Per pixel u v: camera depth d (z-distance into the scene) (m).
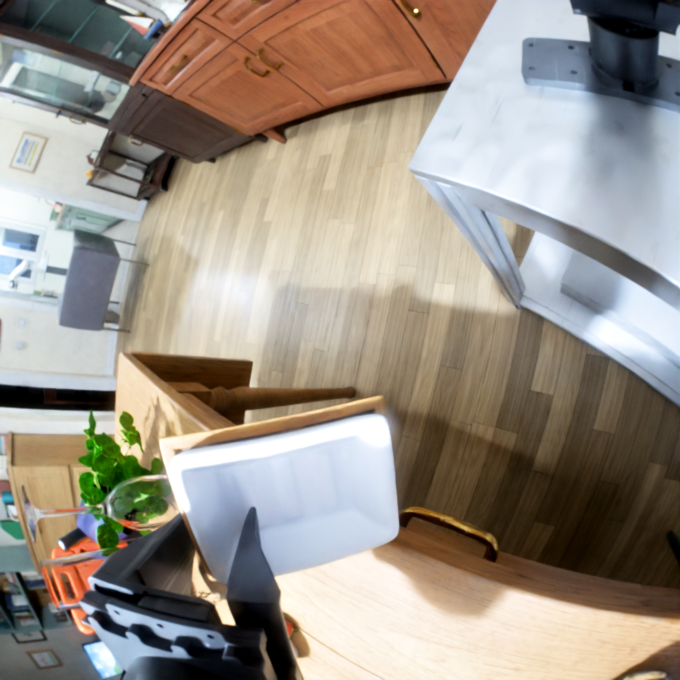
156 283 2.279
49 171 1.904
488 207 0.259
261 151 1.639
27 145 1.609
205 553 0.133
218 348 1.628
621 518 0.546
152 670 0.055
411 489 0.948
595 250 0.193
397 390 1.023
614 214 0.161
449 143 0.242
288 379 1.305
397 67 0.774
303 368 1.264
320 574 0.227
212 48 0.728
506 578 0.153
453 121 0.240
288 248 1.389
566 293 0.604
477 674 0.130
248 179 1.667
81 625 0.284
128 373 0.521
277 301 1.391
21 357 2.027
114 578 0.083
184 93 0.993
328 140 1.331
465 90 0.233
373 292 1.113
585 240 0.191
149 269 2.431
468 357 0.899
